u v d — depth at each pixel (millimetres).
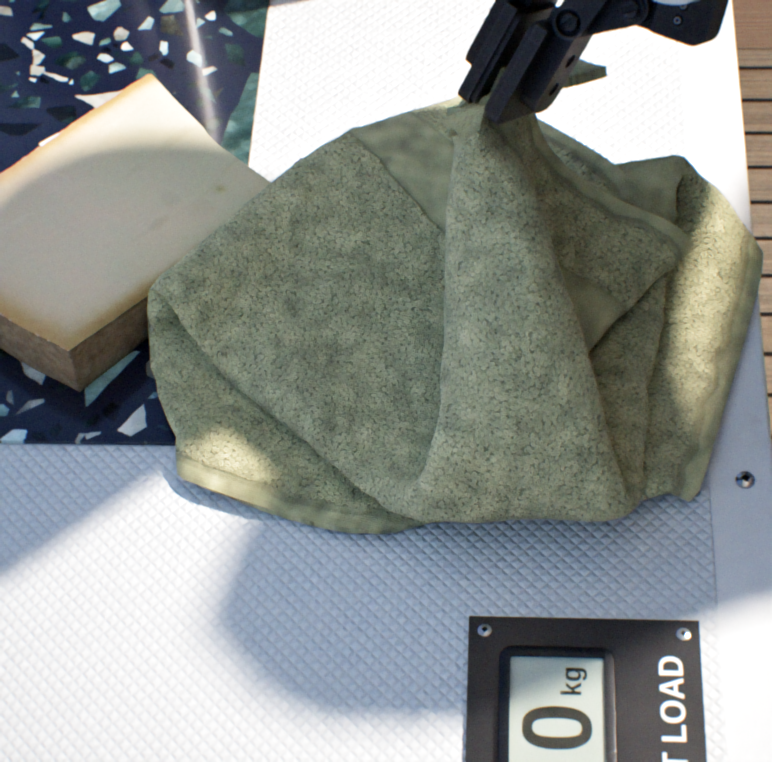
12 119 833
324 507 697
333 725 650
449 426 651
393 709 653
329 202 750
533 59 613
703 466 696
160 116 805
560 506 656
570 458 645
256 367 719
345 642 669
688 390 722
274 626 675
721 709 646
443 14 863
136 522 705
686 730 638
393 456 694
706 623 666
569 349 643
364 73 843
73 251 752
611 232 728
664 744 636
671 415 713
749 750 637
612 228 729
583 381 645
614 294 717
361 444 700
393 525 689
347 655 666
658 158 756
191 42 857
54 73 849
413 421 706
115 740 651
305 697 657
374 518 689
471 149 640
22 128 829
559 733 637
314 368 718
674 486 689
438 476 655
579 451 645
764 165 1920
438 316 733
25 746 652
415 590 681
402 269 740
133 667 668
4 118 834
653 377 727
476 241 648
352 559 690
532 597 676
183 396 722
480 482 653
